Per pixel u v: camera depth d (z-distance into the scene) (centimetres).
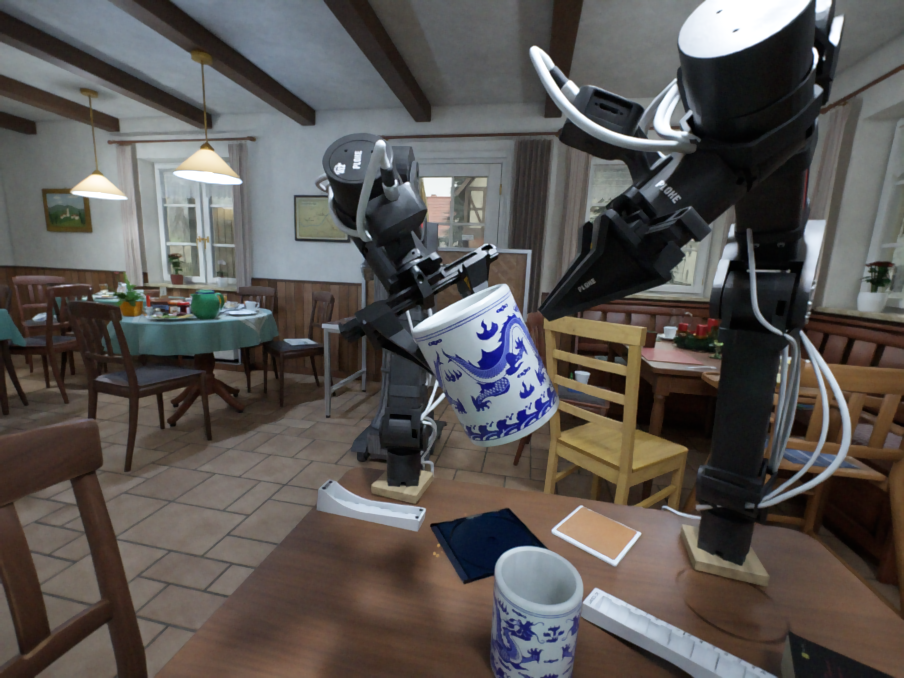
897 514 118.4
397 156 42.8
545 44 252.2
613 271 28.8
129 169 417.7
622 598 50.5
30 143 448.0
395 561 55.2
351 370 412.2
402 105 356.1
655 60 265.4
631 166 29.8
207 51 252.8
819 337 264.4
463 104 348.5
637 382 133.7
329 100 351.9
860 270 262.1
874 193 254.0
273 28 247.3
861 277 262.6
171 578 146.4
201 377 250.2
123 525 174.2
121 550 159.3
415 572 53.3
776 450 51.4
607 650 43.4
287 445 257.2
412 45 259.7
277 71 302.6
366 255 40.2
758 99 23.0
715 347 223.5
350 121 371.5
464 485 75.5
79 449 59.6
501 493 73.3
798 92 22.9
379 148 26.9
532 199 343.9
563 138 30.6
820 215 265.6
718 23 22.7
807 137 26.2
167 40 265.9
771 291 42.5
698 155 26.6
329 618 45.9
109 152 429.2
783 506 210.7
